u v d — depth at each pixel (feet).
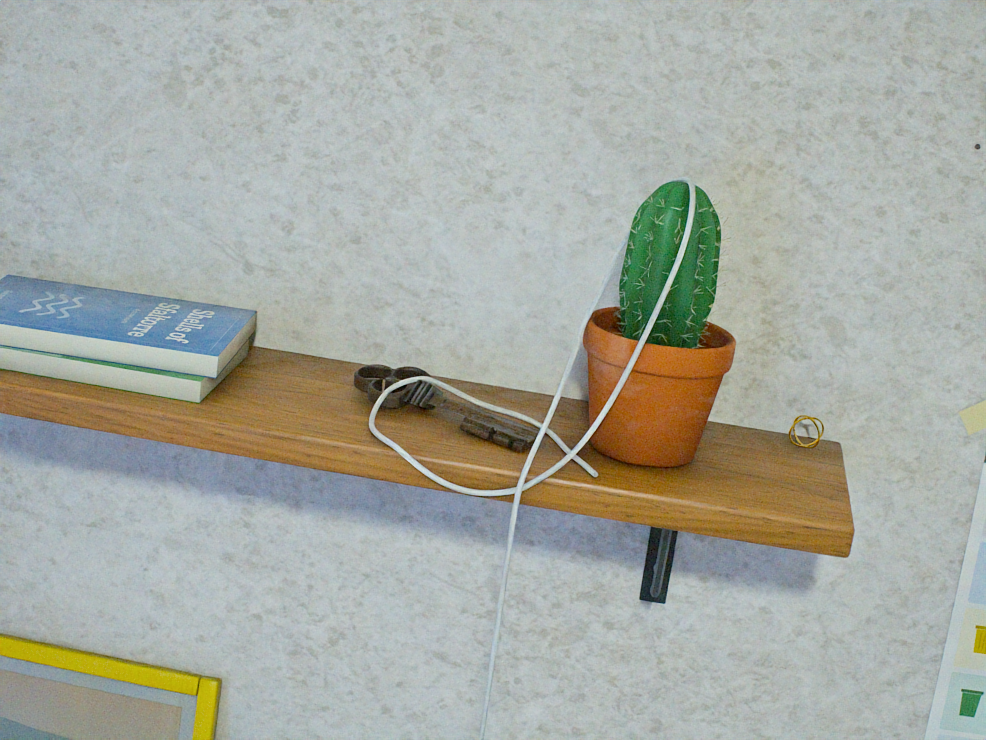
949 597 3.817
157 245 3.837
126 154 3.792
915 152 3.576
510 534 3.312
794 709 3.932
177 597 4.055
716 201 3.657
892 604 3.838
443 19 3.630
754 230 3.663
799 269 3.672
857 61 3.544
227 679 4.095
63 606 4.102
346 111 3.707
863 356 3.702
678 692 3.957
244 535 3.991
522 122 3.666
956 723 3.887
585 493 3.305
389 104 3.691
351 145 3.724
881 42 3.527
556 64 3.625
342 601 4.003
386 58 3.666
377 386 3.600
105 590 4.076
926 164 3.580
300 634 4.039
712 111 3.609
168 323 3.606
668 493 3.303
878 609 3.845
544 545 3.905
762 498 3.343
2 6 3.740
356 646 4.028
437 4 3.623
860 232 3.635
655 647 3.935
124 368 3.439
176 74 3.732
